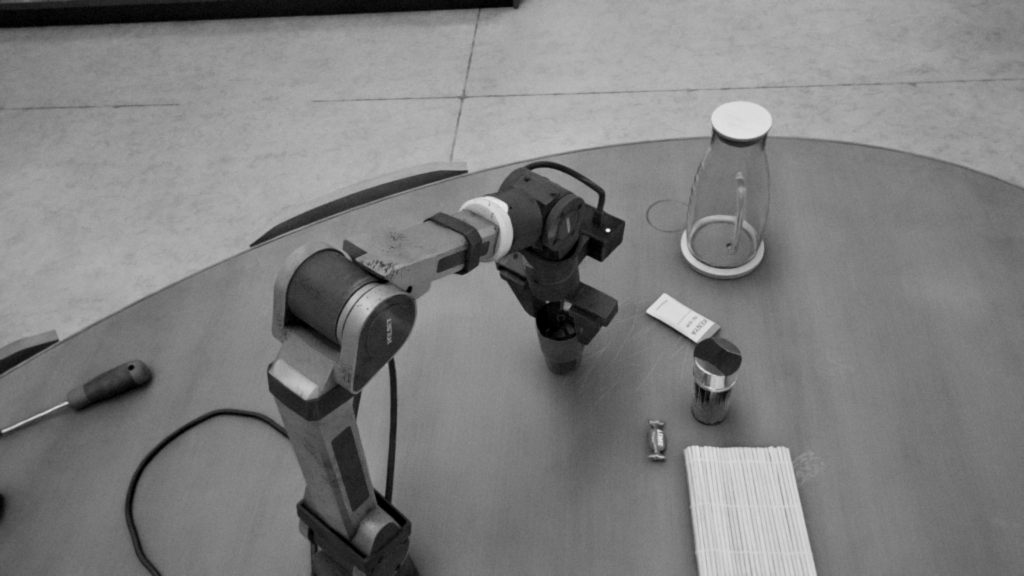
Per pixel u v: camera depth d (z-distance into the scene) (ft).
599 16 10.847
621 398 3.250
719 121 3.142
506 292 3.665
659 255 3.715
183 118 10.315
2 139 10.411
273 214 8.993
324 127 9.906
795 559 2.749
